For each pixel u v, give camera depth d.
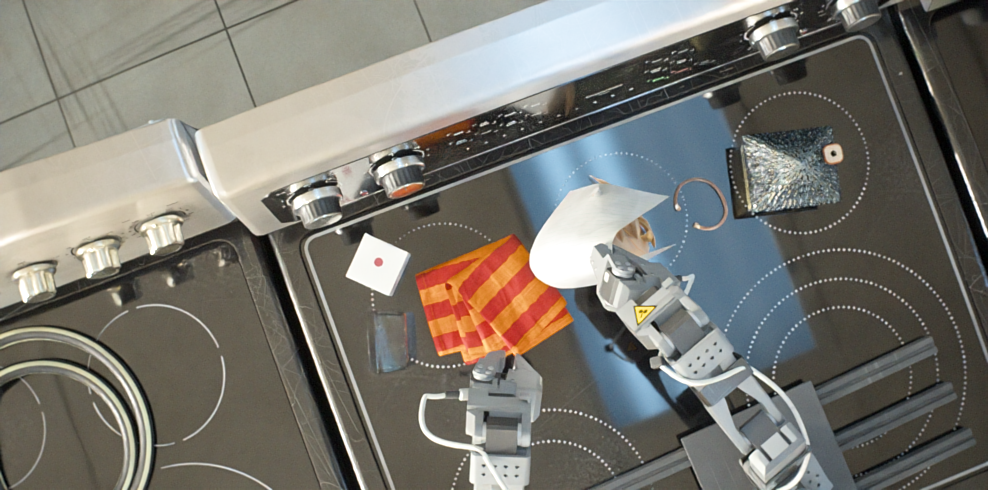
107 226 1.430
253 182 1.390
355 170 1.449
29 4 2.590
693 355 1.330
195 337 1.645
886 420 1.621
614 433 1.639
